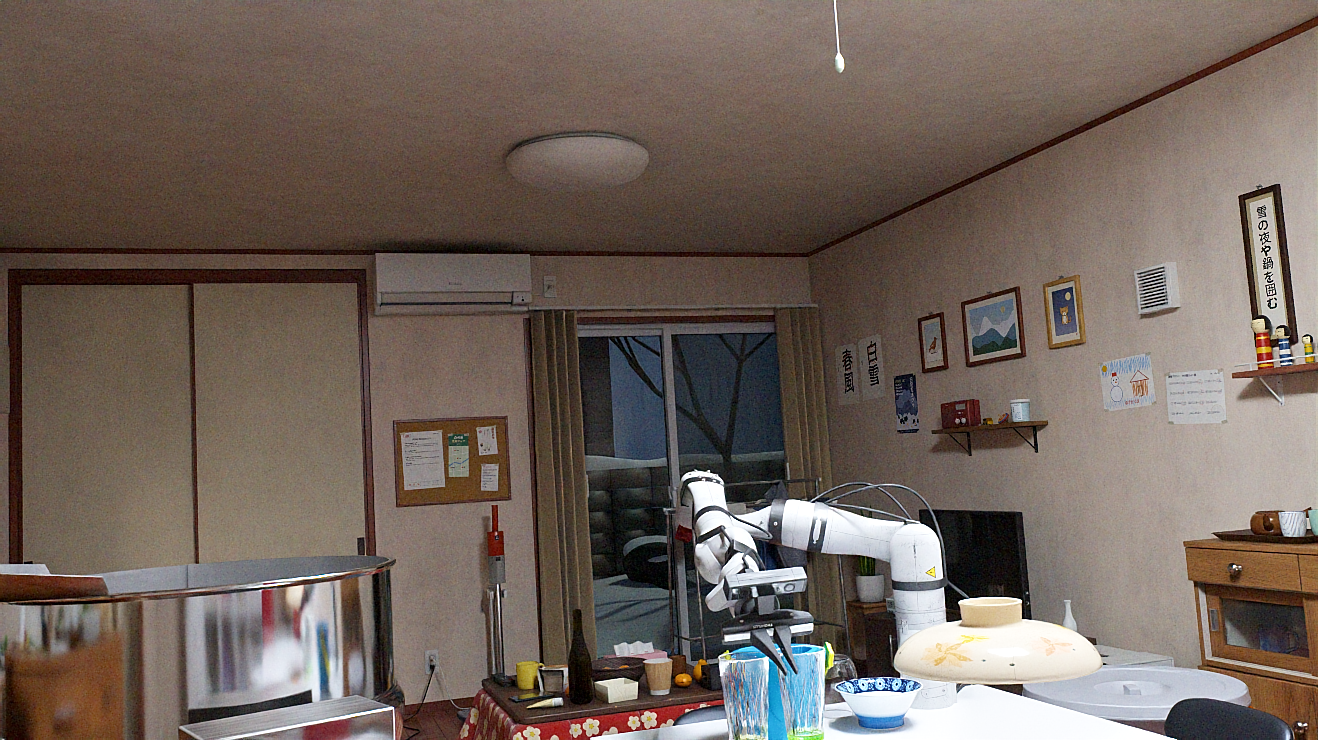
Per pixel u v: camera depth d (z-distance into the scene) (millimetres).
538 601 5876
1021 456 4737
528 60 3305
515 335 6008
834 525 2091
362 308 5771
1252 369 3592
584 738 3612
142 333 5471
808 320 6397
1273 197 3490
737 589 1644
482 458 5872
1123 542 4170
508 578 5854
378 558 2215
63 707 1696
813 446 6364
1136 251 4067
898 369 5672
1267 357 3463
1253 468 3598
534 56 3276
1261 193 3521
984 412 4981
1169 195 3909
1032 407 4659
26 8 2764
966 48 3419
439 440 5812
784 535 2104
